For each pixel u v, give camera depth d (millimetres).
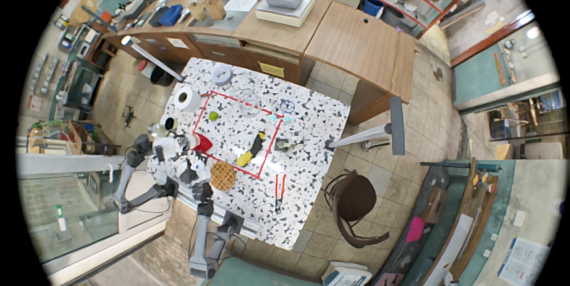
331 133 902
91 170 474
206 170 621
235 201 886
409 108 1684
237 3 782
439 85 1705
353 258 1609
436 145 1668
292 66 981
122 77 1709
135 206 501
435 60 1724
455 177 1335
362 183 1197
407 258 1376
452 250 775
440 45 1744
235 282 1143
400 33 773
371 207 1188
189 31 770
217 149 897
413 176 1650
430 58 1724
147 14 774
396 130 269
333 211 897
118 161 714
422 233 1402
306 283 1474
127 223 858
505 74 613
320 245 1618
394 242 1615
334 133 902
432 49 1734
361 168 1654
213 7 650
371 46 764
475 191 798
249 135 901
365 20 755
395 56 763
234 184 890
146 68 1405
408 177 1650
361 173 1652
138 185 984
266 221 881
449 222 1220
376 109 1067
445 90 1703
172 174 890
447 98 1697
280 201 872
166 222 1617
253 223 842
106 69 1624
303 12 692
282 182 891
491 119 1698
